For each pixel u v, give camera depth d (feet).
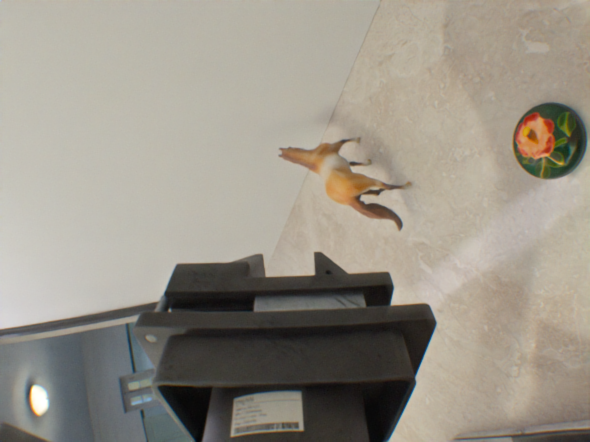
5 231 1.942
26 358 8.889
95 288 3.059
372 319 0.336
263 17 1.444
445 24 1.235
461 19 1.159
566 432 0.809
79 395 12.843
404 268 1.741
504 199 1.141
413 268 1.674
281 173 2.550
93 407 13.910
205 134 1.941
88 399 13.904
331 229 2.438
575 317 0.909
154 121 1.724
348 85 1.957
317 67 1.804
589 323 0.861
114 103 1.536
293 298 0.379
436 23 1.276
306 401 0.286
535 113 0.886
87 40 1.228
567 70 0.838
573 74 0.824
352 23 1.624
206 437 0.293
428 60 1.363
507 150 1.098
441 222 1.456
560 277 0.958
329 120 2.222
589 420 0.843
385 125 1.712
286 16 1.477
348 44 1.734
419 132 1.497
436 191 1.458
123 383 15.470
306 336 0.337
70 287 2.873
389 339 0.326
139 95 1.556
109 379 15.017
